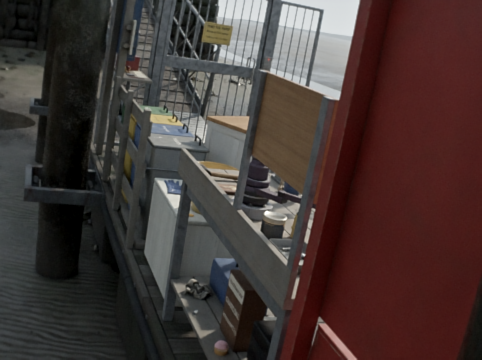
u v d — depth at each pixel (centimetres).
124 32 518.6
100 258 603.3
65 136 504.7
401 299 131.9
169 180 384.5
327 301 163.1
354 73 147.2
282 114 193.5
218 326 272.5
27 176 521.8
